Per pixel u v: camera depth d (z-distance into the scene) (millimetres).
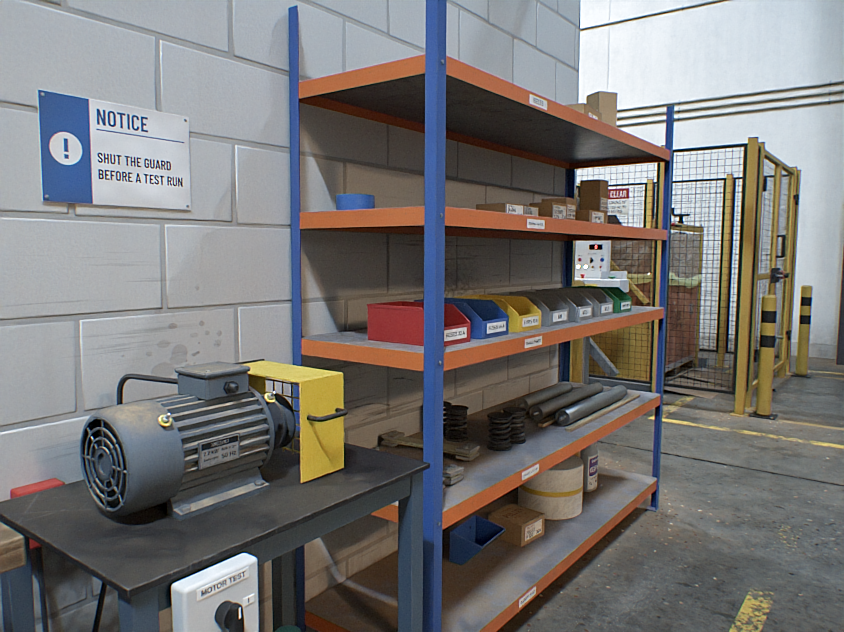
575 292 2482
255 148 1728
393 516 1675
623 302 2700
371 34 2056
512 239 2847
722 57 8053
